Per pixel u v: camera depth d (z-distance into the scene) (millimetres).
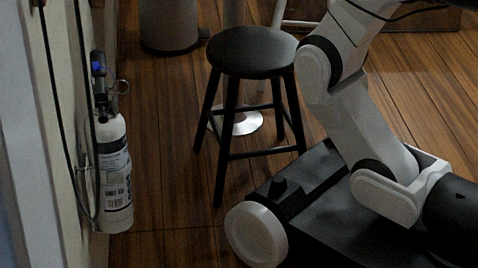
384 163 1878
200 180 2372
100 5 1877
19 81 462
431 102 2800
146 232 2165
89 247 1532
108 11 2578
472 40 3224
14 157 433
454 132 2637
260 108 2445
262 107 2445
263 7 3452
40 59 1047
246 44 2186
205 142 2547
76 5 812
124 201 1497
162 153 2487
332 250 1887
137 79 2882
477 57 3099
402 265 1841
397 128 2649
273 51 2154
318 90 1847
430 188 1834
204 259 2079
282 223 1975
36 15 1039
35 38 1017
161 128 2609
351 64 1848
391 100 2805
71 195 1291
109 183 1454
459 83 2923
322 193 2063
